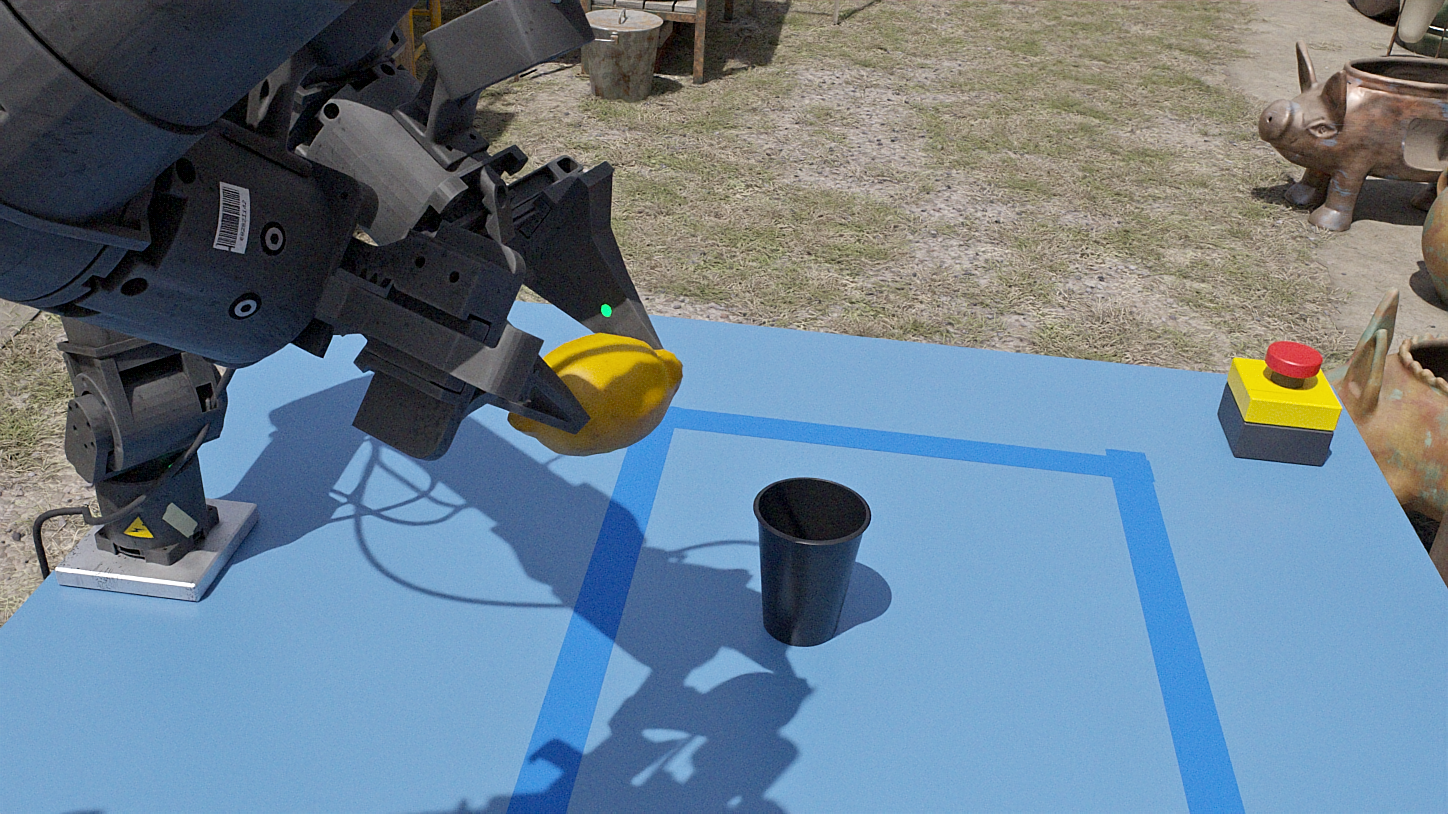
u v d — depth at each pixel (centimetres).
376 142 50.2
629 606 83.9
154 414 76.3
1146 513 96.2
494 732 73.9
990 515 94.9
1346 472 102.6
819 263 335.8
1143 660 82.2
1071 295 327.1
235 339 33.4
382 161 50.2
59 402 259.0
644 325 55.5
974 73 489.5
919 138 423.0
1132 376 114.3
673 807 69.9
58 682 75.3
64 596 81.8
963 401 108.9
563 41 47.1
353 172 50.5
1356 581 90.5
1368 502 99.1
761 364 112.4
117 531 81.8
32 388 262.9
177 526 82.5
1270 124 369.1
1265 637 84.8
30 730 72.1
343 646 79.3
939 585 87.6
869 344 116.7
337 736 73.0
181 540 83.1
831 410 106.4
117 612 80.8
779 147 409.0
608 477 96.4
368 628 80.8
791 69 478.8
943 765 73.6
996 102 457.8
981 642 82.8
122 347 74.5
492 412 103.3
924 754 74.3
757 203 368.3
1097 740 76.0
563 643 80.5
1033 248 351.8
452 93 47.8
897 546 91.1
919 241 350.6
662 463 98.3
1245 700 79.6
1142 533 94.0
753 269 330.4
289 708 74.6
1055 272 339.1
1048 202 381.4
